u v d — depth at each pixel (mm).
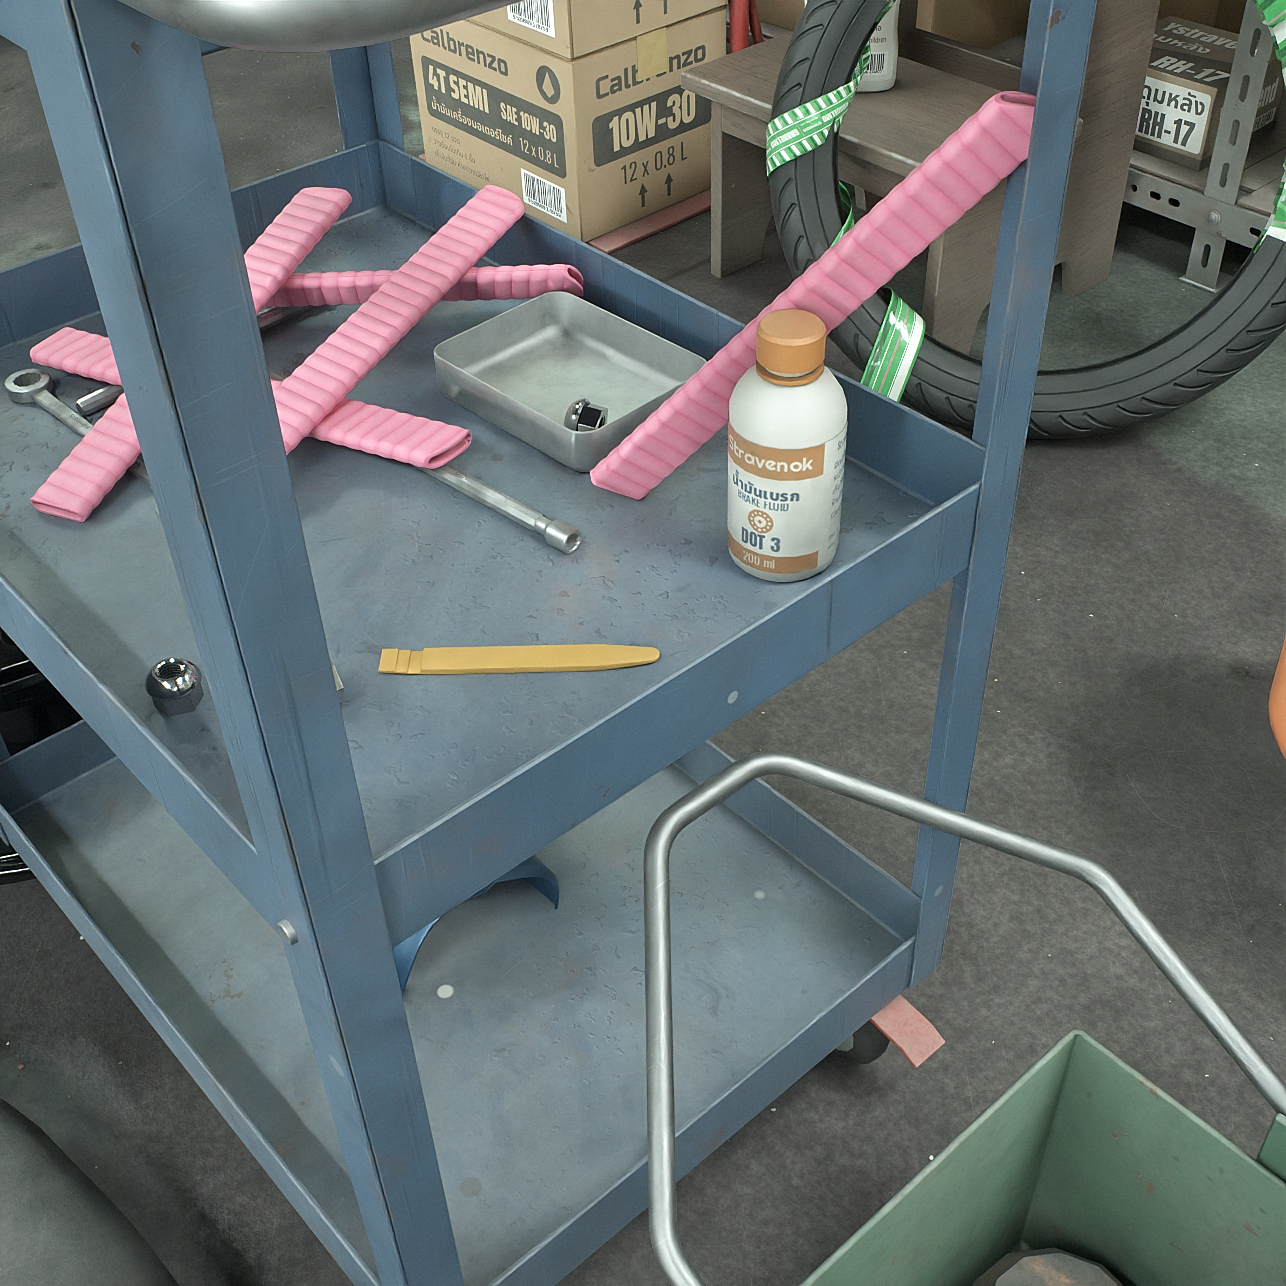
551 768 597
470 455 829
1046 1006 1074
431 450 794
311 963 561
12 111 2344
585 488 803
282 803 501
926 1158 988
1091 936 1119
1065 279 1819
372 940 569
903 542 696
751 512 715
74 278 937
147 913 1027
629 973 981
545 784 599
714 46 1940
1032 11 613
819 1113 1015
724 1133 886
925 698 1313
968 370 1573
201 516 424
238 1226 964
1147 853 1177
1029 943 1116
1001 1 2102
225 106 2339
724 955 990
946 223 658
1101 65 1632
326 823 520
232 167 2170
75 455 809
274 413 424
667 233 1983
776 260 1920
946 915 950
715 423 748
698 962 987
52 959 1125
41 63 357
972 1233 853
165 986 982
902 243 663
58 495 790
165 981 985
